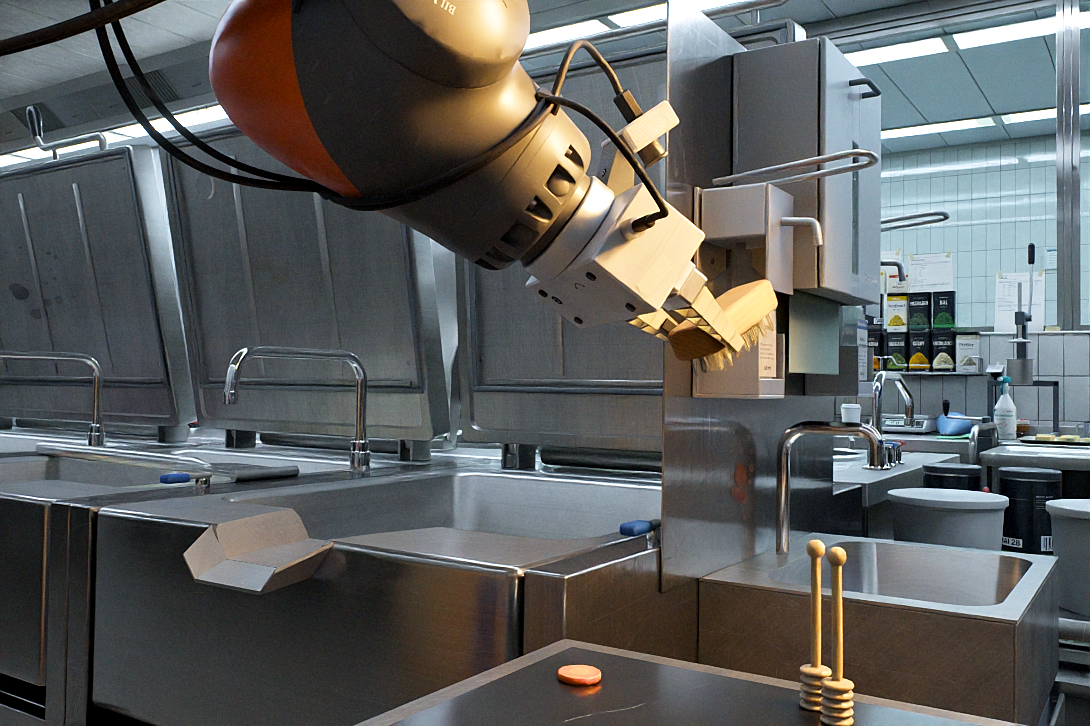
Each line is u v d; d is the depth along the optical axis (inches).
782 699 25.35
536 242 20.75
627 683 26.52
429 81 17.89
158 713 46.11
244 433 94.48
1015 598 39.79
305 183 21.33
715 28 44.82
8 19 232.64
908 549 52.74
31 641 52.48
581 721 23.49
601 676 27.12
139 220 94.70
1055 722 41.49
